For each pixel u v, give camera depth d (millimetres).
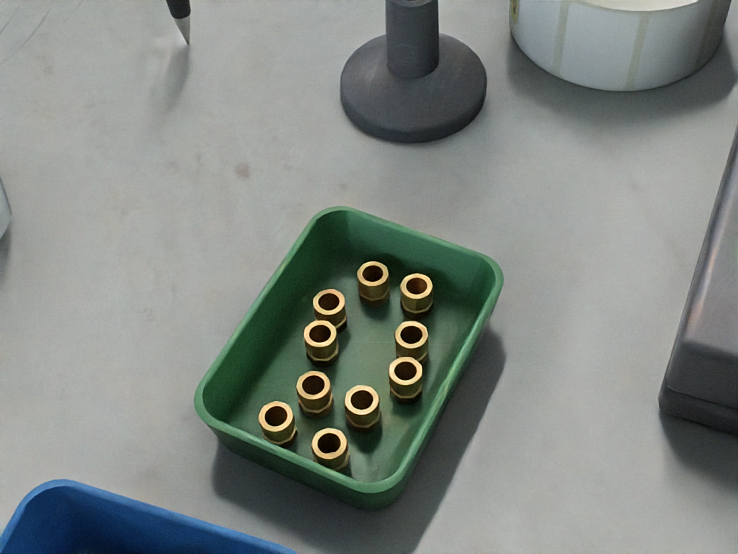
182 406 365
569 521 333
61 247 411
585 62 437
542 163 424
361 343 372
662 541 327
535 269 393
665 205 408
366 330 375
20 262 407
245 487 345
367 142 436
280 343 370
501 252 398
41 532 307
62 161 438
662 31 419
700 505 334
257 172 429
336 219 379
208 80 463
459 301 377
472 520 335
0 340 386
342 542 332
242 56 472
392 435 350
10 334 387
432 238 366
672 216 404
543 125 437
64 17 494
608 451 347
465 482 343
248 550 290
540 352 371
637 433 350
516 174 421
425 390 359
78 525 317
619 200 410
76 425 363
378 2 489
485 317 346
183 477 349
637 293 384
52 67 474
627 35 420
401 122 429
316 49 472
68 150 442
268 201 419
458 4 485
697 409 338
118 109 455
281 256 402
